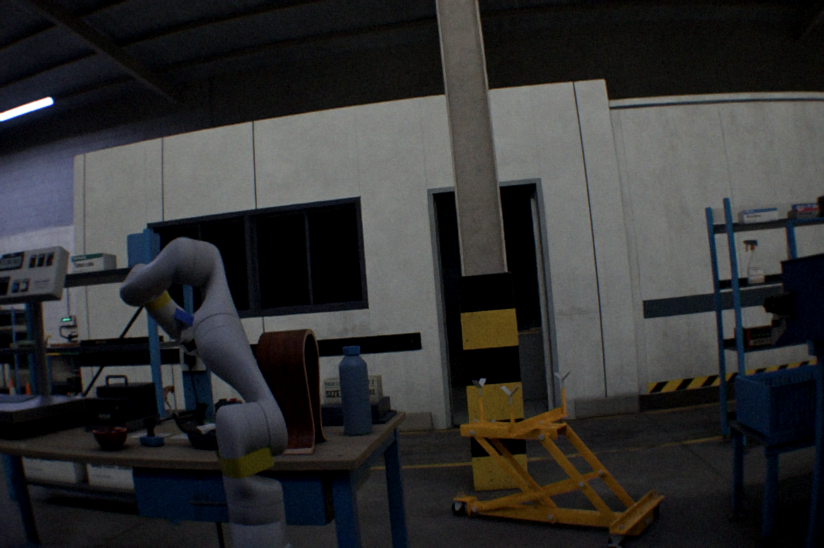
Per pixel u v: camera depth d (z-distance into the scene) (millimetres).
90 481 3283
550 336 5581
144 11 8182
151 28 8714
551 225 5616
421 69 10256
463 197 3773
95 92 10648
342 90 10427
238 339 1099
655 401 5426
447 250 9910
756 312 5337
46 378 1905
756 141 5424
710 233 3925
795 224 3694
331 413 1657
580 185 5599
